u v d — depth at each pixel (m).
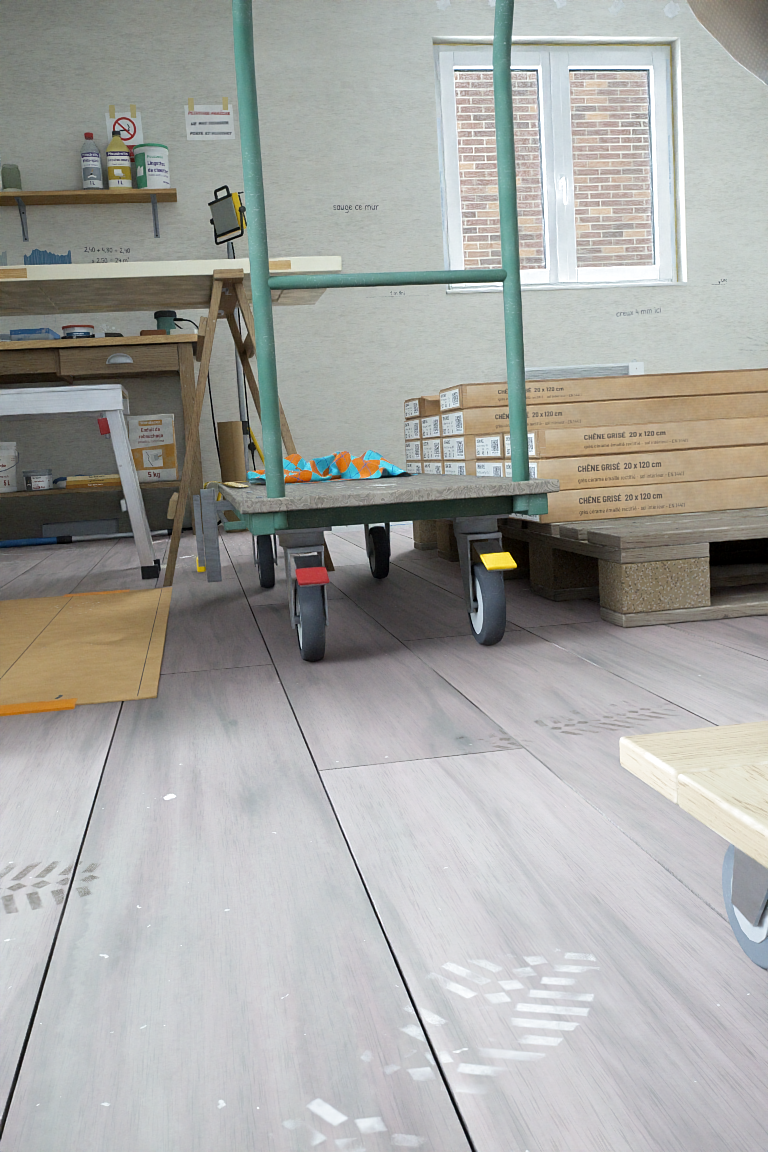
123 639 1.857
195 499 1.969
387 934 0.670
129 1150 0.474
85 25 4.715
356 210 5.000
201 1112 0.498
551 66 5.144
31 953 0.674
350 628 1.846
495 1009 0.573
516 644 1.607
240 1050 0.548
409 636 1.732
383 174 5.004
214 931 0.689
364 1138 0.472
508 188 1.464
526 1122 0.476
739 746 0.581
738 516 1.900
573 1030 0.548
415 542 3.239
